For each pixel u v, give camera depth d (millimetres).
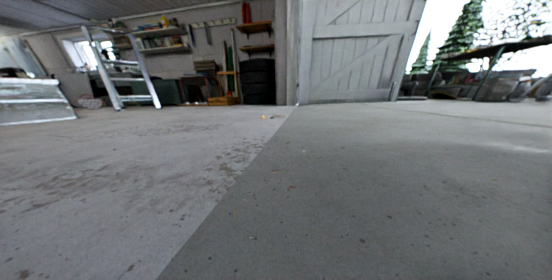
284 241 151
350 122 756
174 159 361
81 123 973
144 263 135
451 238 150
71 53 3334
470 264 127
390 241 149
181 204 208
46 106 1106
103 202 217
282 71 1837
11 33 3273
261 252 141
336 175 271
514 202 195
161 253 143
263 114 1172
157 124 855
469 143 413
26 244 156
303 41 1608
